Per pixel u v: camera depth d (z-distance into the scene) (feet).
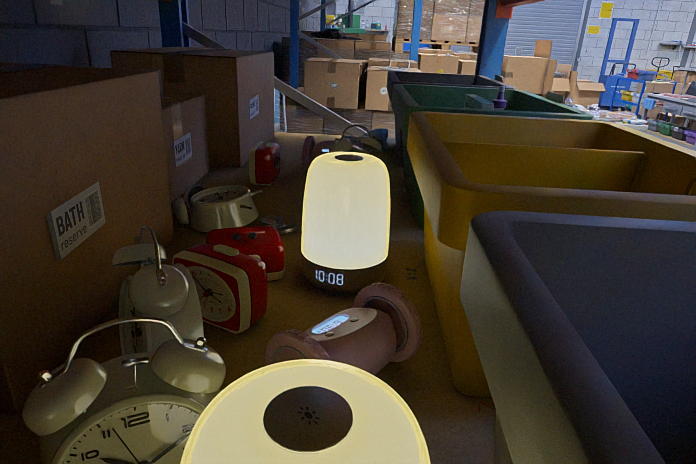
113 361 1.039
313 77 9.994
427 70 14.562
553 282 0.999
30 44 4.020
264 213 3.014
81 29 4.742
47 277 1.501
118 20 5.430
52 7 4.271
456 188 1.183
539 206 1.158
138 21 5.875
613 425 0.458
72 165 1.604
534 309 0.651
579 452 0.438
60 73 1.943
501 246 0.846
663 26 39.235
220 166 3.985
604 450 0.429
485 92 3.634
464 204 1.180
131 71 2.147
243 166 4.019
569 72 17.662
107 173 1.845
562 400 0.488
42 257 1.471
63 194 1.562
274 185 3.568
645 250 0.972
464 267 0.978
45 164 1.461
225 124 3.850
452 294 1.544
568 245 0.976
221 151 3.935
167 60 3.694
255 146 3.524
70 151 1.588
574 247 0.977
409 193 3.319
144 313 1.258
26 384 1.423
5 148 1.288
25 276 1.396
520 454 0.589
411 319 1.566
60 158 1.535
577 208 1.156
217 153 3.944
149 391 0.973
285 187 3.535
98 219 1.783
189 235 2.643
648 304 1.003
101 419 0.916
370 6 39.472
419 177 1.730
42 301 1.482
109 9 5.210
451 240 1.230
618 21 39.216
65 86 1.565
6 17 3.734
